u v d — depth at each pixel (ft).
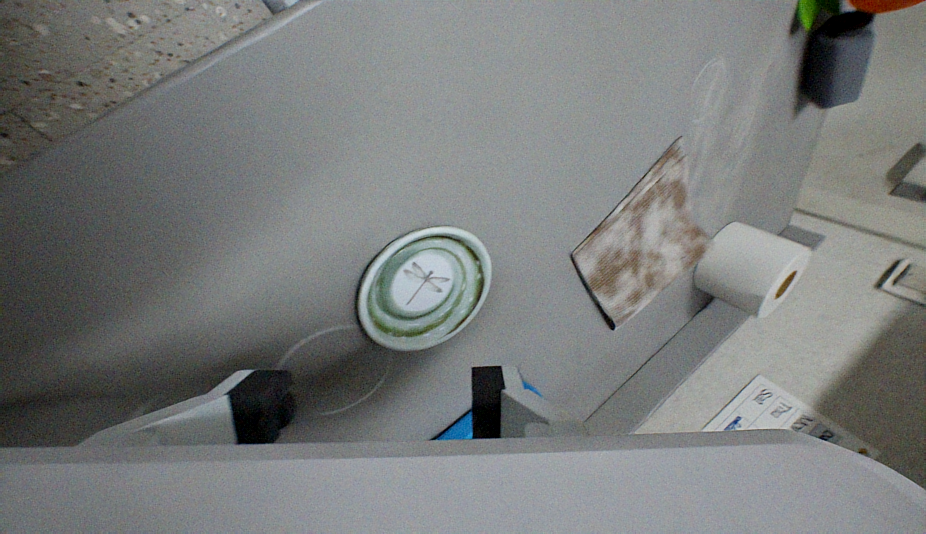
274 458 0.194
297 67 0.526
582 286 1.245
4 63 2.080
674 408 1.864
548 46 0.733
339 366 0.834
